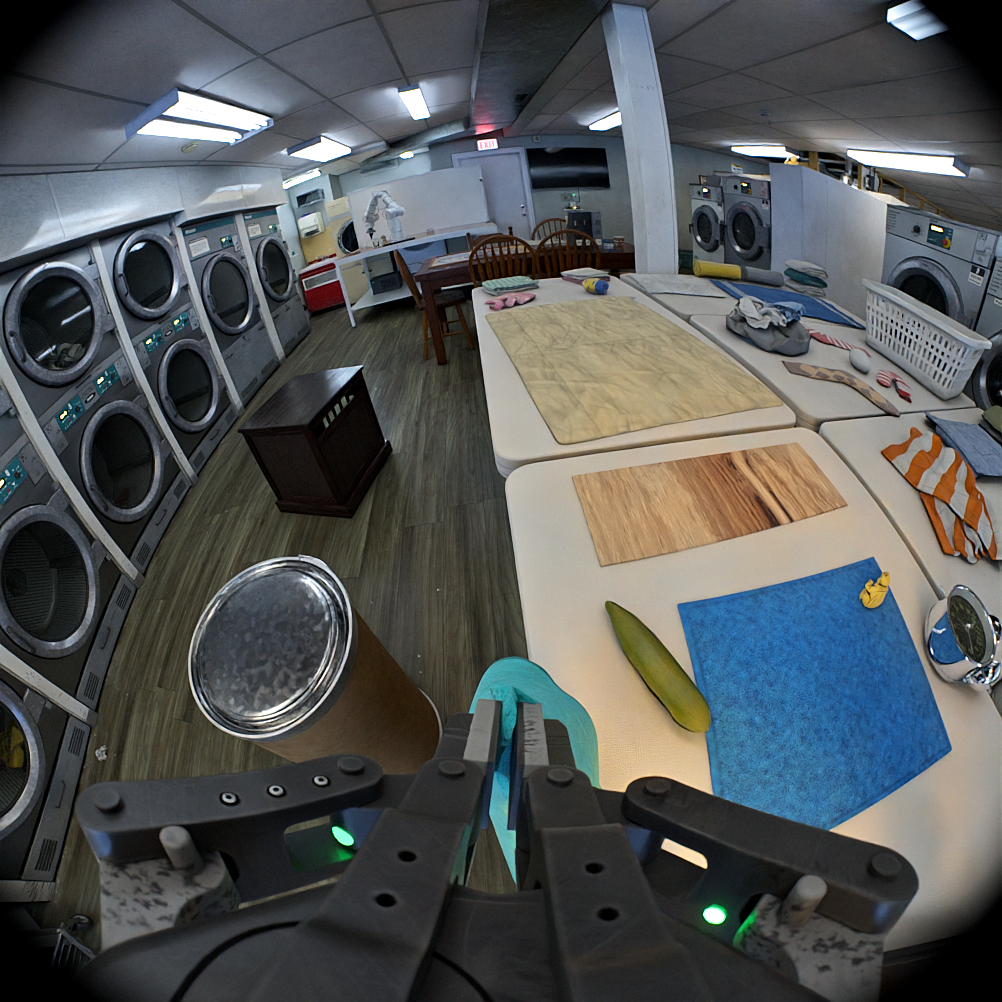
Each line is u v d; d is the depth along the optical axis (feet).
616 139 13.386
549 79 5.485
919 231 2.810
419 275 8.234
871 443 1.706
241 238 9.409
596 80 5.420
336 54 3.205
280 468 5.794
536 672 0.807
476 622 4.485
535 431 2.187
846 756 0.655
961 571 0.881
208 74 2.136
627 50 2.519
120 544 5.145
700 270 4.662
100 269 3.904
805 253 6.997
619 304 3.706
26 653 2.242
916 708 0.619
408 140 12.080
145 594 5.321
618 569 1.453
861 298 7.563
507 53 3.799
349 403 5.955
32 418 2.876
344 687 1.970
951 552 0.956
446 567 5.148
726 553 1.406
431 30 3.117
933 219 2.351
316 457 5.388
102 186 2.902
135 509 5.642
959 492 1.085
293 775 0.166
